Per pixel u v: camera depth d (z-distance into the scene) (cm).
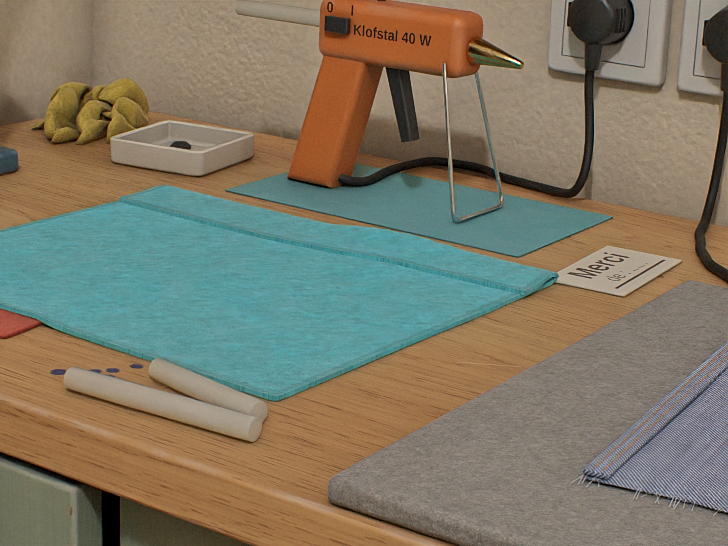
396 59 105.8
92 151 119.5
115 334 82.2
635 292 93.1
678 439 69.2
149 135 119.8
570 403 73.4
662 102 110.2
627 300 91.6
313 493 66.3
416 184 113.7
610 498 64.1
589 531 61.3
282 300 88.3
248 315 85.8
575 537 60.8
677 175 110.8
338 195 110.0
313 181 111.9
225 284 90.5
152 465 70.0
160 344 81.1
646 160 111.8
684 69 107.9
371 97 110.2
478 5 116.6
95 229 99.6
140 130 118.7
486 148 118.8
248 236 99.5
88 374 74.7
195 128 120.9
